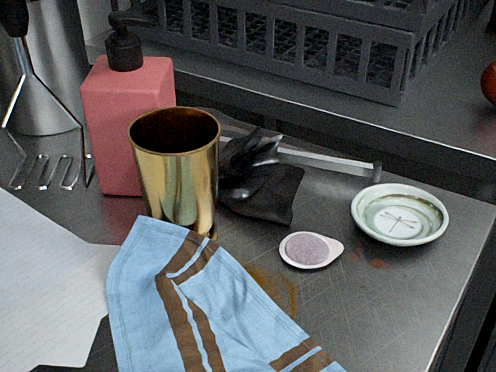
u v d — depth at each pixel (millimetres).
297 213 628
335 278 556
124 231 604
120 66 568
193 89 885
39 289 540
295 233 596
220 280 546
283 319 515
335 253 575
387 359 487
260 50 910
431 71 881
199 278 551
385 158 1563
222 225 612
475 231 609
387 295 541
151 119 544
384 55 900
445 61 907
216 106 1407
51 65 686
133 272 551
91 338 500
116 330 506
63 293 537
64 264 565
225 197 621
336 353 491
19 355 485
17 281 545
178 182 510
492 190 1461
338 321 517
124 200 642
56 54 682
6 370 474
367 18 754
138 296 531
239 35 860
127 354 487
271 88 837
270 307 525
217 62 897
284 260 574
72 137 736
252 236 600
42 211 627
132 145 504
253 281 540
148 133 549
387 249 587
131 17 548
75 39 698
